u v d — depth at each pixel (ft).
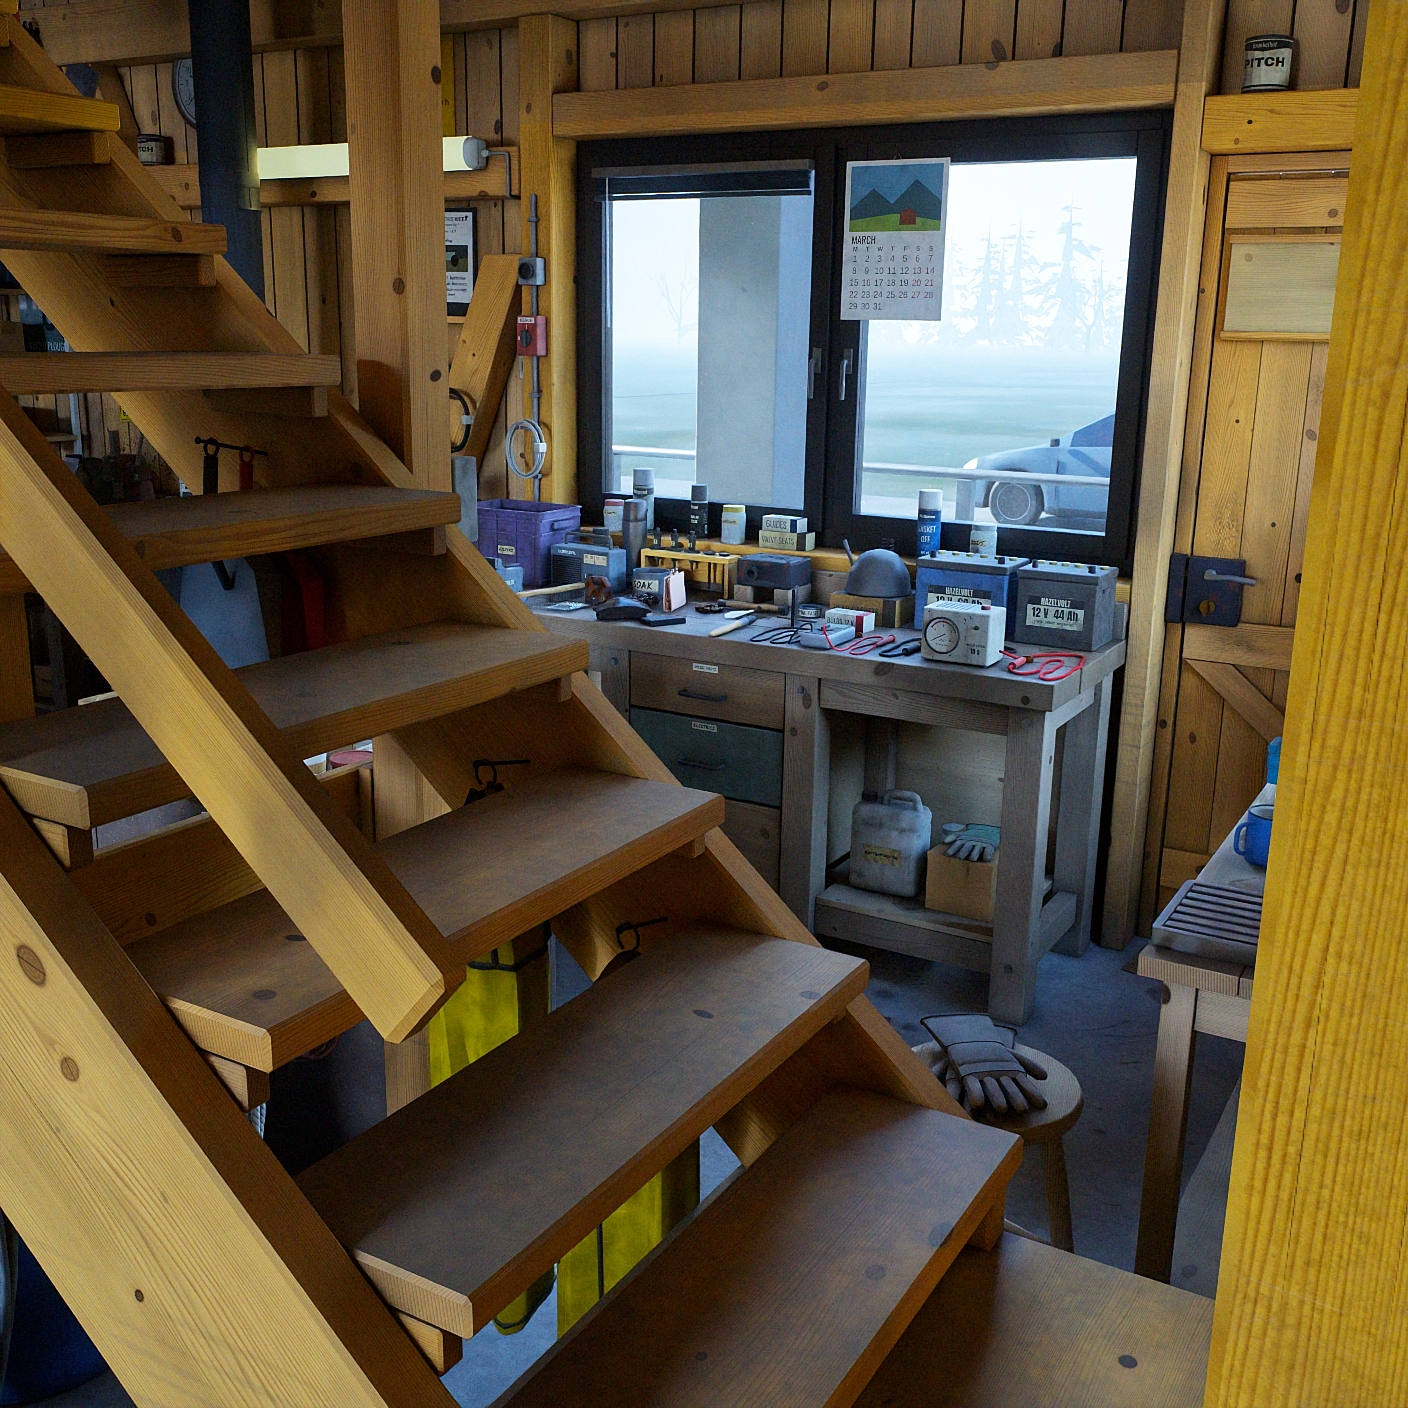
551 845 5.470
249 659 6.935
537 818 5.765
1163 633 12.716
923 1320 5.528
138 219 6.452
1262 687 12.499
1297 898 1.651
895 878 12.460
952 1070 7.686
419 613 6.763
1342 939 1.635
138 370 5.750
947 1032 7.939
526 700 6.550
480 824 5.684
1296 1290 1.746
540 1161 4.447
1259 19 11.438
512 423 15.845
